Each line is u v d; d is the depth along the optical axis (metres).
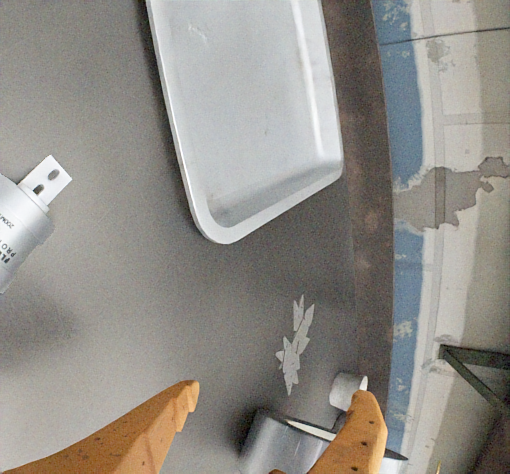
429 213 0.363
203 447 0.188
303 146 0.277
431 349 0.435
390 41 0.302
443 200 0.346
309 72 0.272
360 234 0.407
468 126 0.295
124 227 0.137
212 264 0.190
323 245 0.334
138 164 0.140
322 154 0.302
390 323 0.436
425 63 0.293
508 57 0.240
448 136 0.313
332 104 0.280
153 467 0.070
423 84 0.304
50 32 0.094
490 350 0.377
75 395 0.116
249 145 0.210
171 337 0.164
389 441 0.575
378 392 0.505
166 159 0.154
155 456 0.071
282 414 0.264
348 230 0.403
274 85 0.230
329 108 0.282
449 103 0.297
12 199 0.074
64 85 0.104
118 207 0.133
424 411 0.490
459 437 0.466
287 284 0.272
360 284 0.439
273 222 0.246
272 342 0.257
